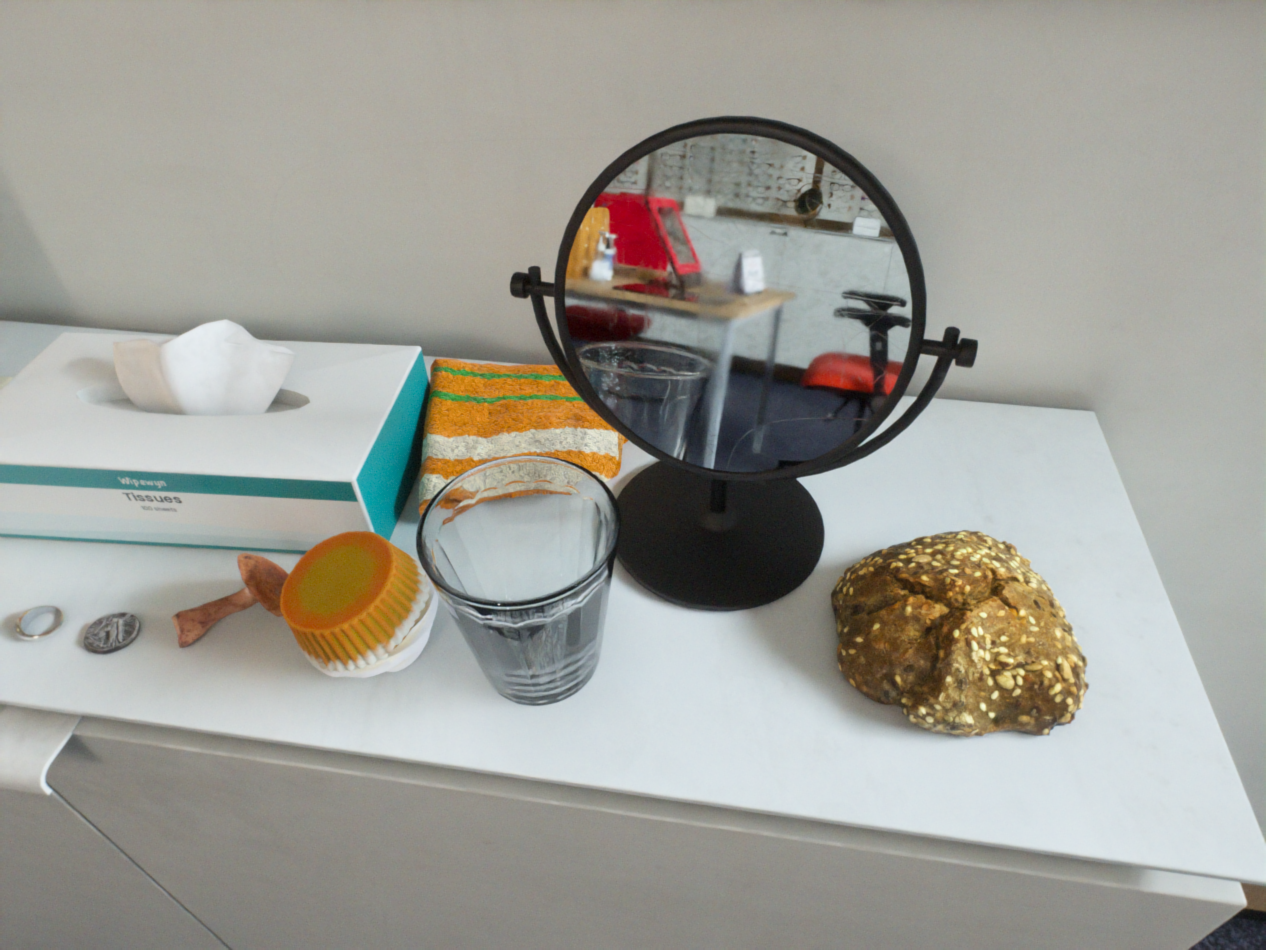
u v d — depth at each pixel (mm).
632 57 444
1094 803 345
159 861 520
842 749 364
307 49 468
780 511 464
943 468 499
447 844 426
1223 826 338
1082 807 344
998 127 440
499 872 442
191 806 444
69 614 423
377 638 365
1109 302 499
